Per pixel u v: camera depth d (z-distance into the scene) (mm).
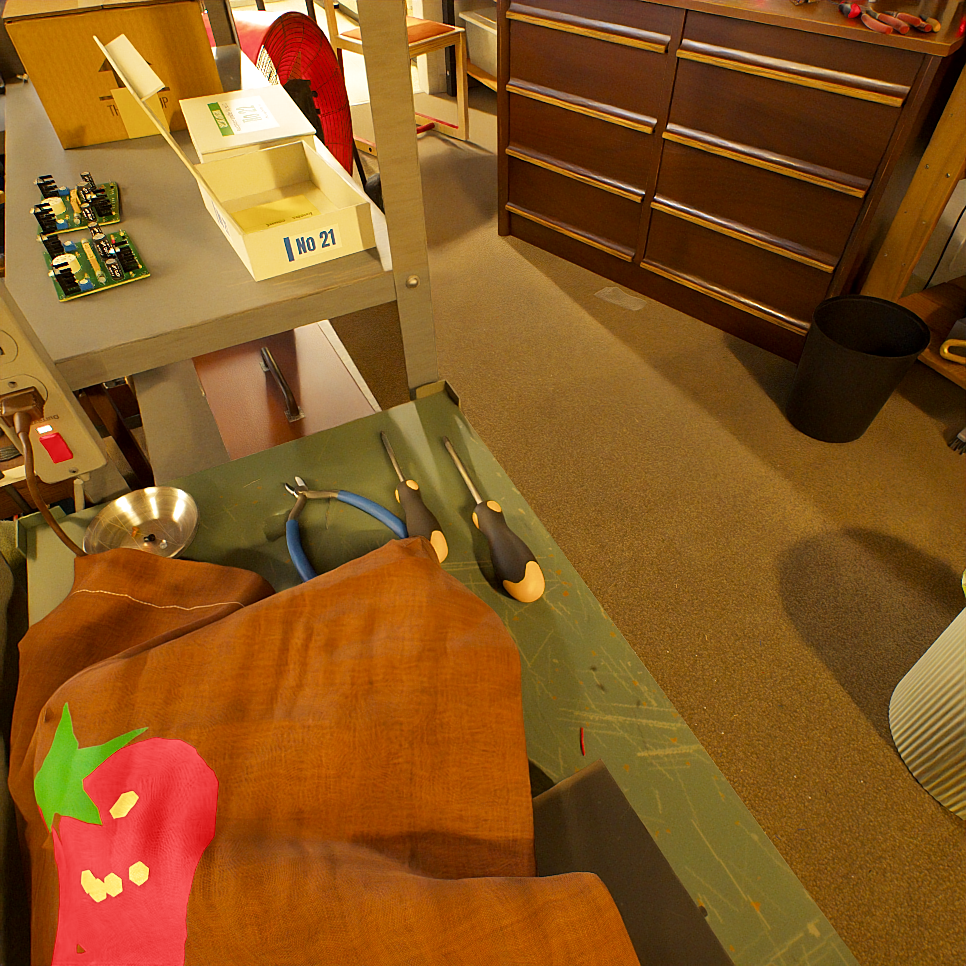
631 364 1891
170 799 290
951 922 975
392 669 337
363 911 250
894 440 1659
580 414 1752
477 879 263
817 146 1523
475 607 374
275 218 643
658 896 290
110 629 459
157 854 268
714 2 1497
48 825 297
